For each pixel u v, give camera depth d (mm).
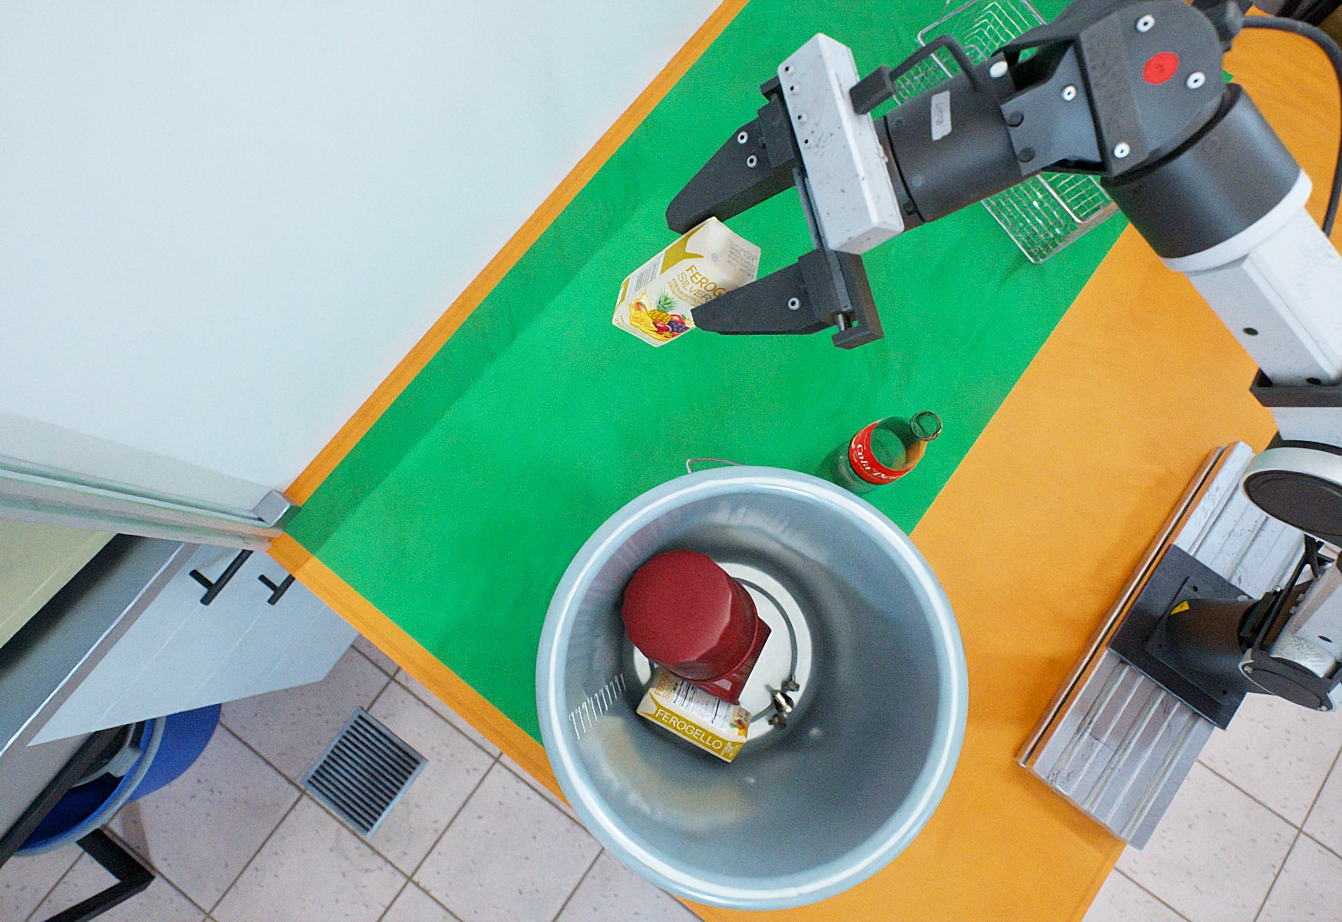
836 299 360
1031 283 815
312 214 550
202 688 1085
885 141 333
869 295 374
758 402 785
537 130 732
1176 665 682
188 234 471
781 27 883
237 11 408
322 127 506
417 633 734
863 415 783
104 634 775
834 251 365
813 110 309
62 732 858
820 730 649
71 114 372
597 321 804
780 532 605
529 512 760
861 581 565
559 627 472
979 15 810
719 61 873
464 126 633
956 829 698
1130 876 1513
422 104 573
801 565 669
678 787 583
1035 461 774
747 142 387
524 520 758
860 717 588
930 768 457
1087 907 685
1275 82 869
